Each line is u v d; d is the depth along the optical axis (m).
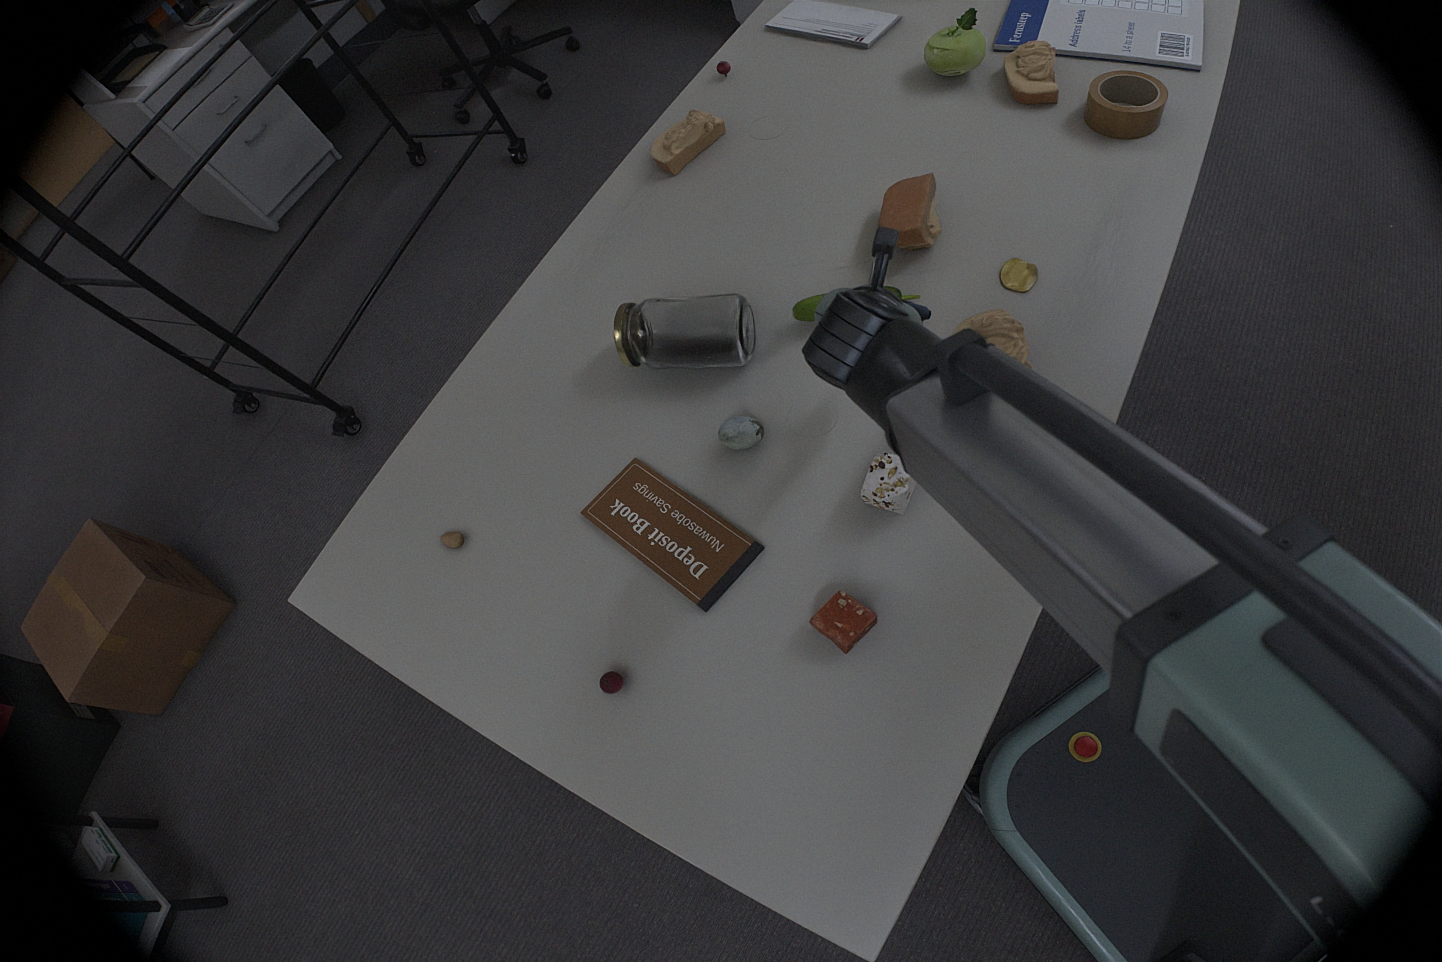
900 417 0.350
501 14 2.933
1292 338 1.435
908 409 0.347
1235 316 1.491
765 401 0.803
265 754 1.554
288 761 1.533
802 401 0.792
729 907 1.208
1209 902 0.842
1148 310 0.743
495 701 0.714
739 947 1.173
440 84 2.750
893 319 0.425
